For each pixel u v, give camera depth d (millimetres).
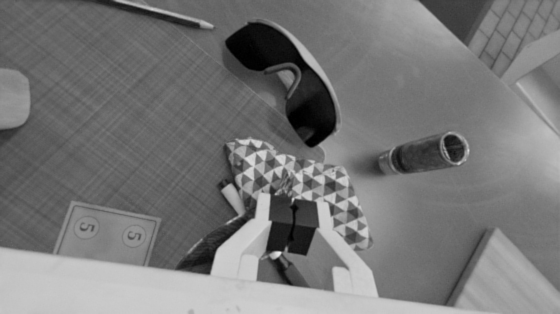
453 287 300
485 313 82
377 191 295
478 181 334
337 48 312
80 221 216
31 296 65
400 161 262
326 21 314
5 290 65
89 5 247
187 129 251
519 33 1837
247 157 245
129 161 234
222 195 250
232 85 270
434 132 329
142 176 235
